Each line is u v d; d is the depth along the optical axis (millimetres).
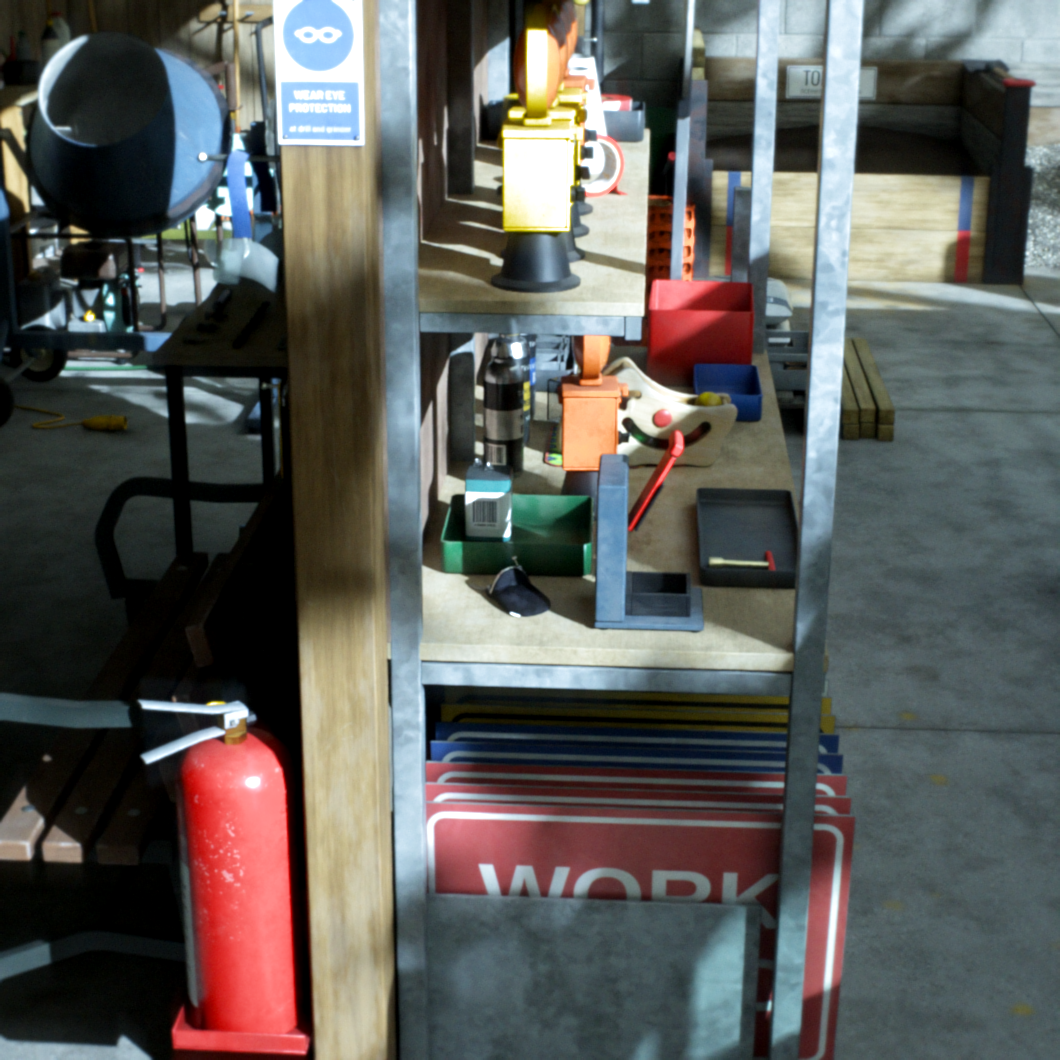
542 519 2969
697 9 9191
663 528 2968
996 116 8211
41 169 6027
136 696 3258
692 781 2770
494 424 3157
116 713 2805
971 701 4284
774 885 2691
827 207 2319
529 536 2919
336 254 2253
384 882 2554
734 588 2735
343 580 2390
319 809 2499
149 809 2882
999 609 4792
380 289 2387
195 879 2546
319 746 2468
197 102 6000
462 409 3246
